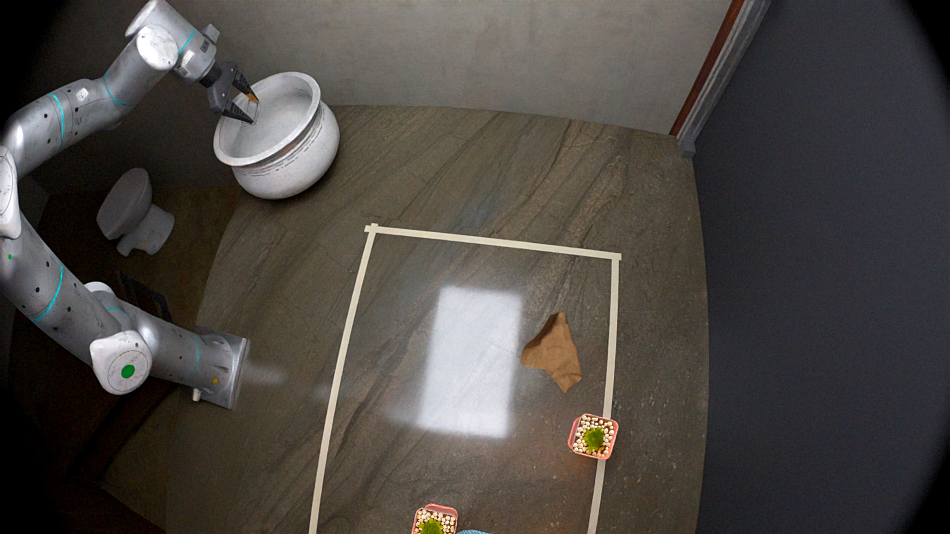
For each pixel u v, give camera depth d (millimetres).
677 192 1002
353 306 905
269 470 759
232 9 993
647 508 716
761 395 596
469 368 848
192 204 2084
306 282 930
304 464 768
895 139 303
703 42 1011
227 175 2013
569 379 826
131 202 1612
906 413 251
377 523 721
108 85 421
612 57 1151
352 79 1344
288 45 1175
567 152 1052
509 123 1094
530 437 789
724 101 831
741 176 759
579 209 985
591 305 893
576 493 740
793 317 541
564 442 783
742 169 754
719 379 767
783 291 580
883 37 276
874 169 354
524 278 921
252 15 1032
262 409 813
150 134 1615
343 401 823
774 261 618
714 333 828
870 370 338
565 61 1199
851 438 342
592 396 817
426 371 847
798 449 452
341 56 1237
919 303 264
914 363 257
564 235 960
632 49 1104
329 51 1213
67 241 2051
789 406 506
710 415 772
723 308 801
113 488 1398
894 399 280
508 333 875
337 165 1058
